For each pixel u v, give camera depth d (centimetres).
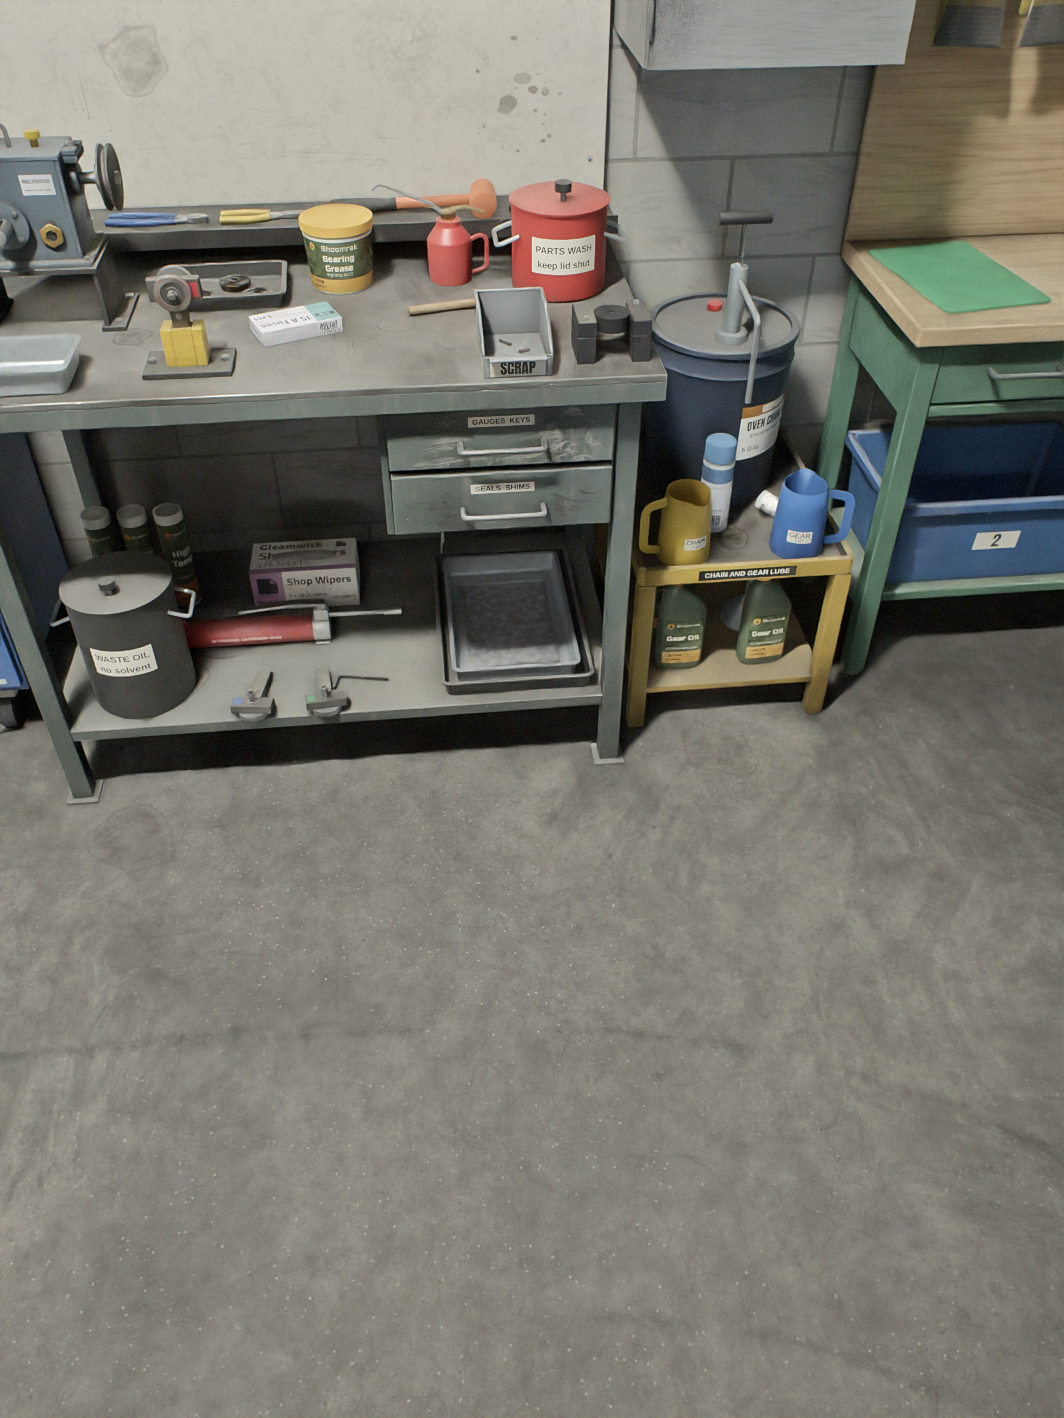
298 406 180.4
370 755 247.1
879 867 223.8
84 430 248.8
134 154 217.6
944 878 221.8
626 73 219.2
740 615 262.1
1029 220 243.1
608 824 232.2
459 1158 179.3
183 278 174.8
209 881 220.9
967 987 203.1
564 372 184.1
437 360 187.4
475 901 217.3
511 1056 192.7
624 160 229.7
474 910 215.7
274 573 249.0
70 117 212.3
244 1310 162.4
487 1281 165.4
